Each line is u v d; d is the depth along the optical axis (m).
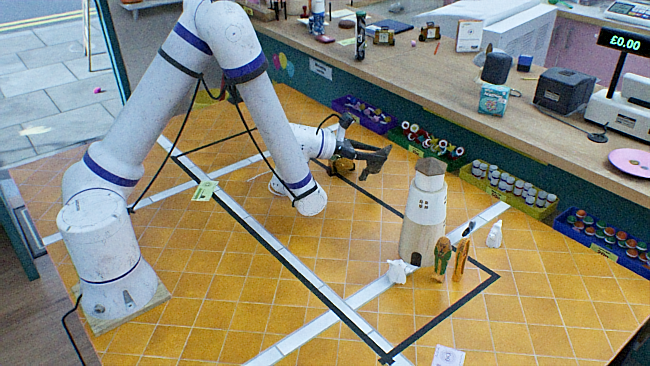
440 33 2.642
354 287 1.377
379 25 2.621
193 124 2.199
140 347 1.220
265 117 1.290
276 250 1.507
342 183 1.802
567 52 3.027
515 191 1.837
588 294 1.346
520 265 1.441
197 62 1.260
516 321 1.273
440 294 1.352
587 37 2.899
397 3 3.335
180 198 1.737
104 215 1.174
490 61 1.830
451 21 2.564
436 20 2.626
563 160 1.528
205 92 3.186
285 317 1.293
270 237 1.558
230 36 1.122
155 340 1.237
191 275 1.424
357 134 2.105
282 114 1.321
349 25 2.618
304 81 2.814
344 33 2.567
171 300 1.346
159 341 1.235
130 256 1.246
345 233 1.569
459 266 1.352
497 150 1.900
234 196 1.743
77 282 1.406
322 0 2.783
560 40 3.034
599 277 1.398
